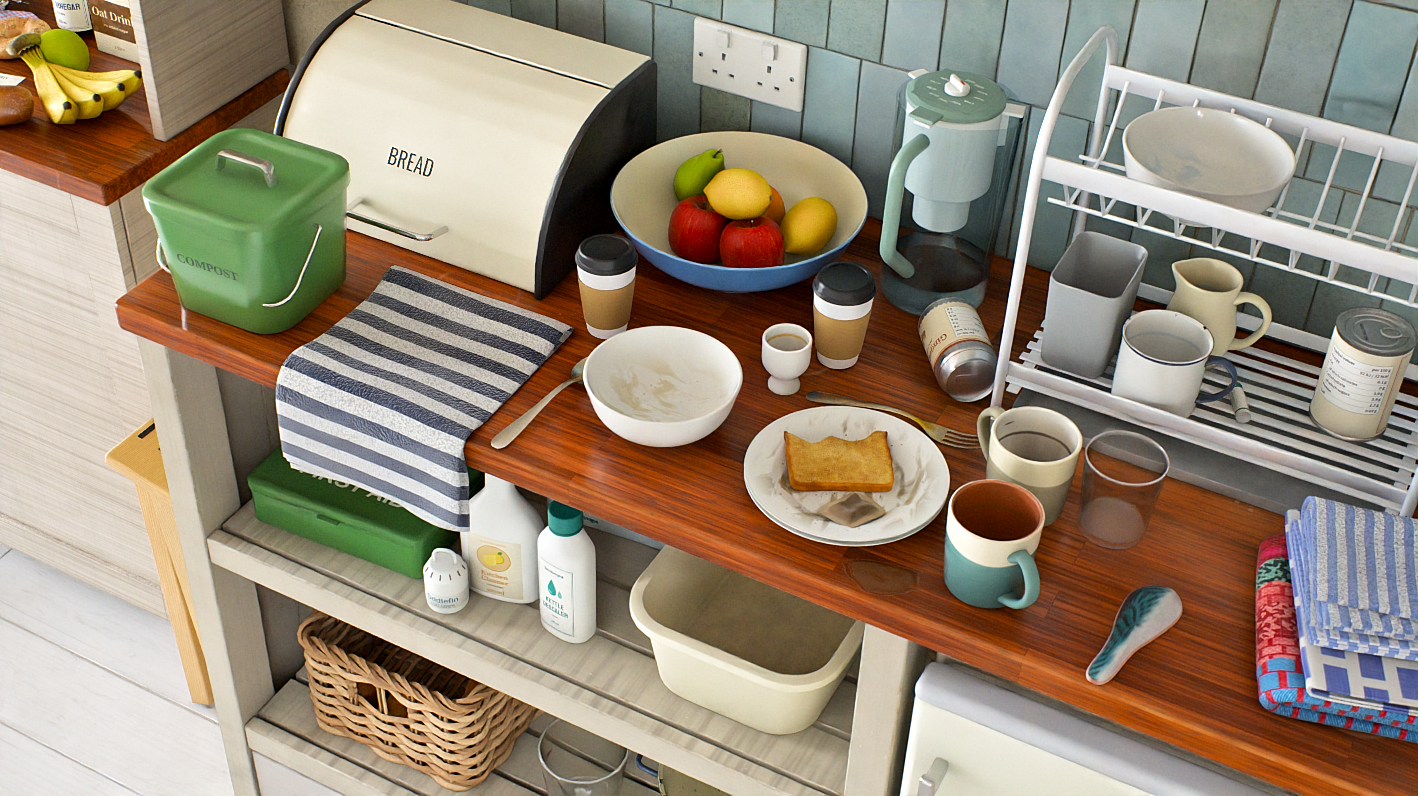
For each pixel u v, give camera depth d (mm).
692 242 1941
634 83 1971
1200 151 1696
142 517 2553
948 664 1662
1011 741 1601
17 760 2542
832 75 2009
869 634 1636
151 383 1985
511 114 1940
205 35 2224
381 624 2032
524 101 1947
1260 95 1774
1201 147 1696
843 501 1658
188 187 1840
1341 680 1446
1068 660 1536
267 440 2215
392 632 2030
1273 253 1863
